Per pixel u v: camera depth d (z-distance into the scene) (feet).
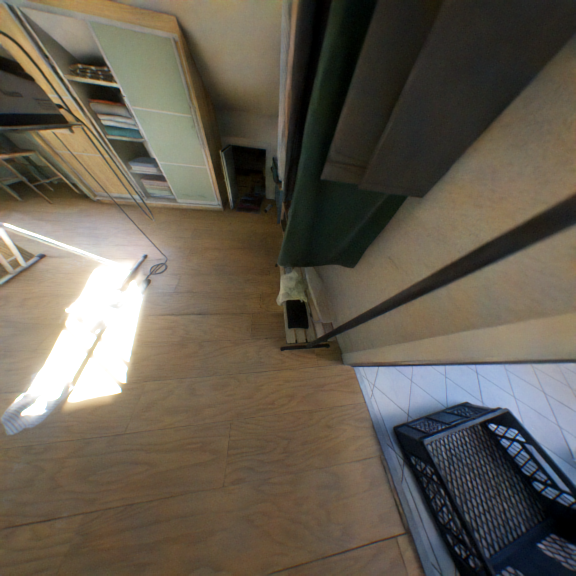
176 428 1.952
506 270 0.920
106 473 1.654
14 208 4.720
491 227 0.982
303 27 0.732
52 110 1.613
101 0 2.536
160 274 3.628
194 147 4.383
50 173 6.068
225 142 5.662
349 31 0.657
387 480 1.864
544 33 0.526
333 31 0.647
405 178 0.933
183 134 4.123
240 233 5.245
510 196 0.905
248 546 1.470
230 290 3.554
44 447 1.718
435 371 2.839
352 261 2.165
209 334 2.814
